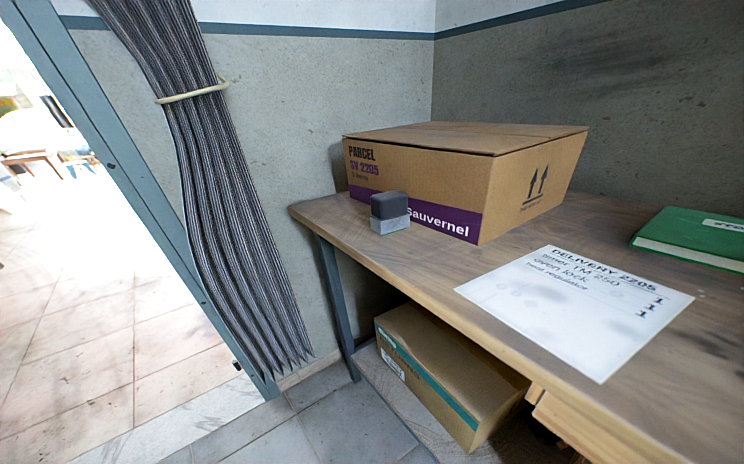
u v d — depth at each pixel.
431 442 0.681
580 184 0.582
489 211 0.377
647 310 0.276
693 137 0.433
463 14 0.618
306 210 0.579
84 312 1.504
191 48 0.411
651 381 0.214
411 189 0.461
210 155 0.502
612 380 0.217
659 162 0.475
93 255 2.091
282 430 0.907
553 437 0.636
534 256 0.373
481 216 0.378
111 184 4.045
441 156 0.385
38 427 0.966
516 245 0.403
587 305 0.288
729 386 0.207
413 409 0.753
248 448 0.866
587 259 0.360
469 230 0.405
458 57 0.669
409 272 0.361
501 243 0.411
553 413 0.269
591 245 0.390
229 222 0.592
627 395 0.206
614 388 0.211
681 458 0.171
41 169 5.529
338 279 0.725
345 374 1.072
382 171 0.498
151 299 1.568
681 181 0.464
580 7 0.469
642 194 0.511
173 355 1.207
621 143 0.503
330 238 0.486
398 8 0.615
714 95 0.401
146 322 1.403
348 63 0.611
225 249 0.611
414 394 0.785
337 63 0.598
